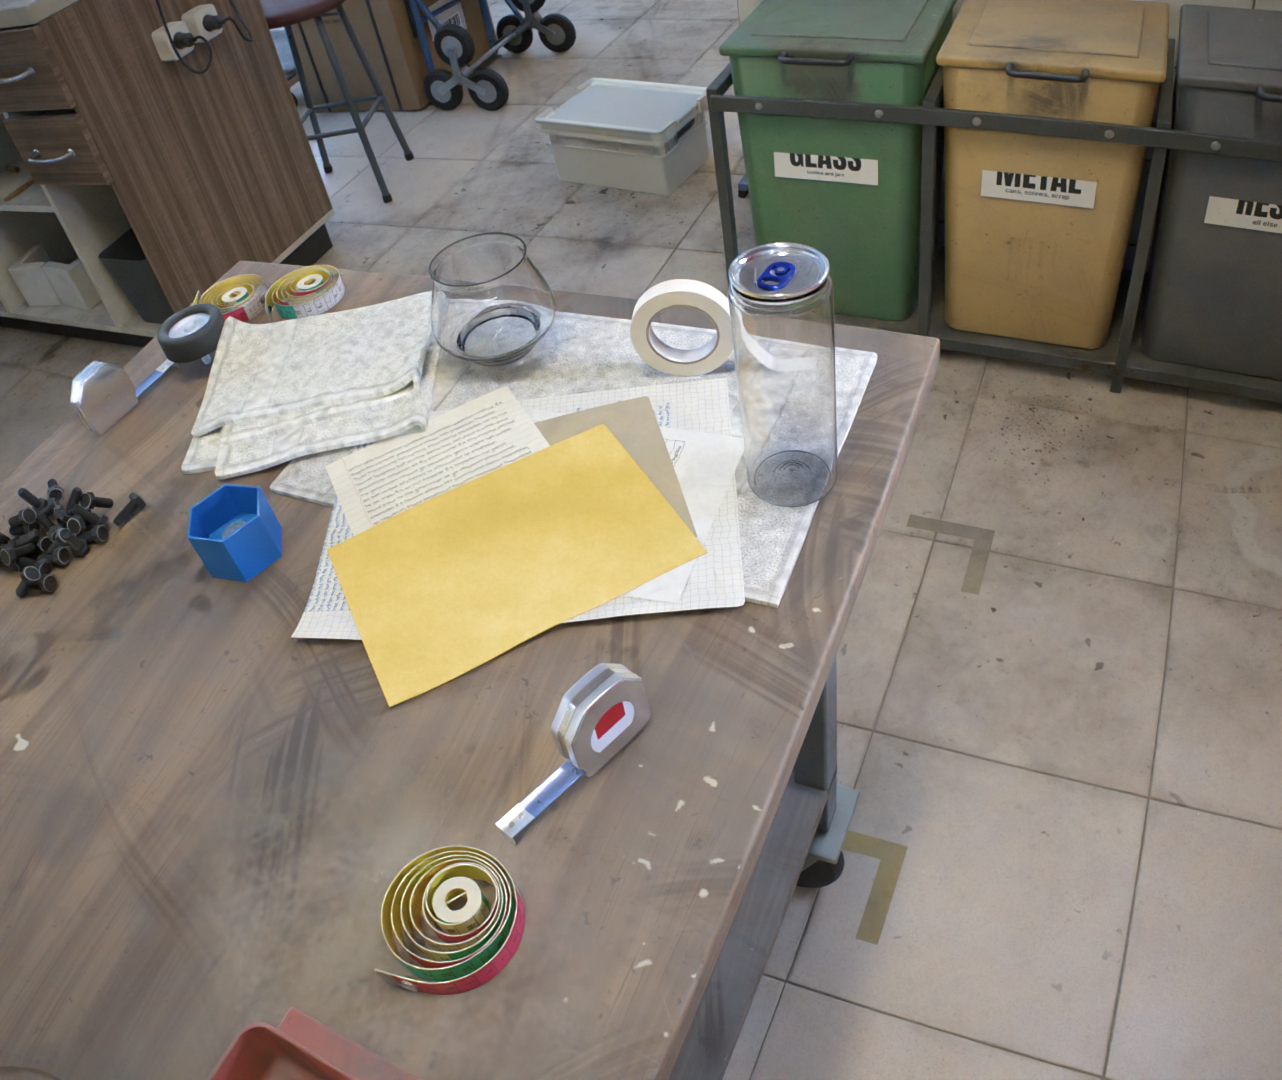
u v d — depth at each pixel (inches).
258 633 25.36
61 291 102.72
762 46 68.56
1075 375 78.37
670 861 19.54
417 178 120.51
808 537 24.91
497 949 18.40
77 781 22.82
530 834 20.39
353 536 27.13
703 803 20.33
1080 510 68.60
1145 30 63.35
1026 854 52.38
